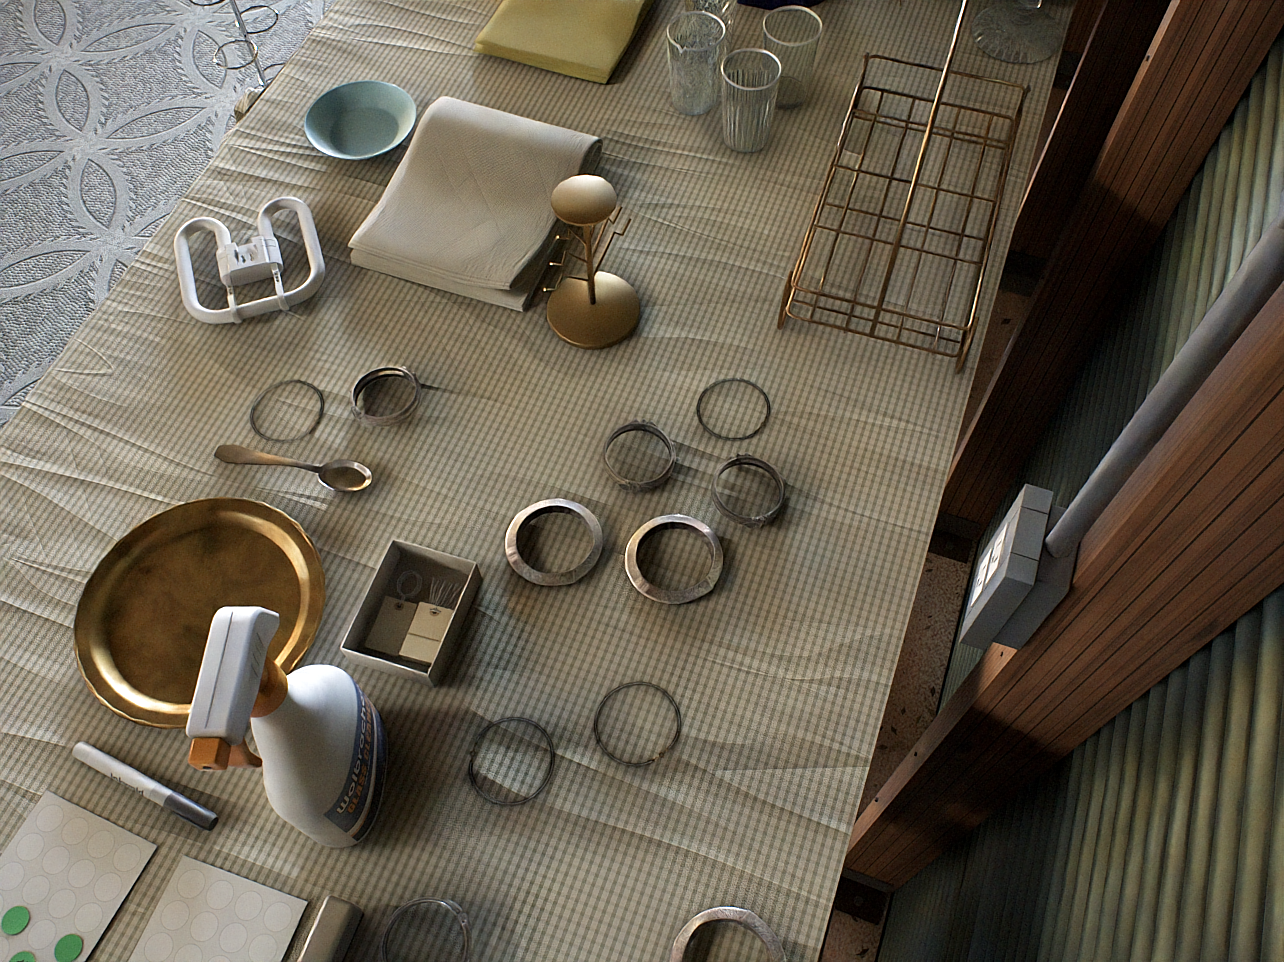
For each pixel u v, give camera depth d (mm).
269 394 981
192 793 805
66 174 2367
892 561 889
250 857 781
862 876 1528
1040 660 763
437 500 924
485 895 766
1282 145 846
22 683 849
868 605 870
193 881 772
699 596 870
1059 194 1928
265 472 941
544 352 999
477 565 865
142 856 781
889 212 1078
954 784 1057
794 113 1148
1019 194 1087
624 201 1091
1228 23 953
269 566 891
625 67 1189
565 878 771
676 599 868
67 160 2388
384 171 1116
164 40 2581
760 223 1073
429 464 942
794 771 805
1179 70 1006
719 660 849
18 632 871
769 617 866
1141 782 704
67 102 2480
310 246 1044
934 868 1315
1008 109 1146
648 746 817
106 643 859
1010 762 952
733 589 879
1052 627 715
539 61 1183
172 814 787
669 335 1006
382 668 838
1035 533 671
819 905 759
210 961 746
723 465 915
